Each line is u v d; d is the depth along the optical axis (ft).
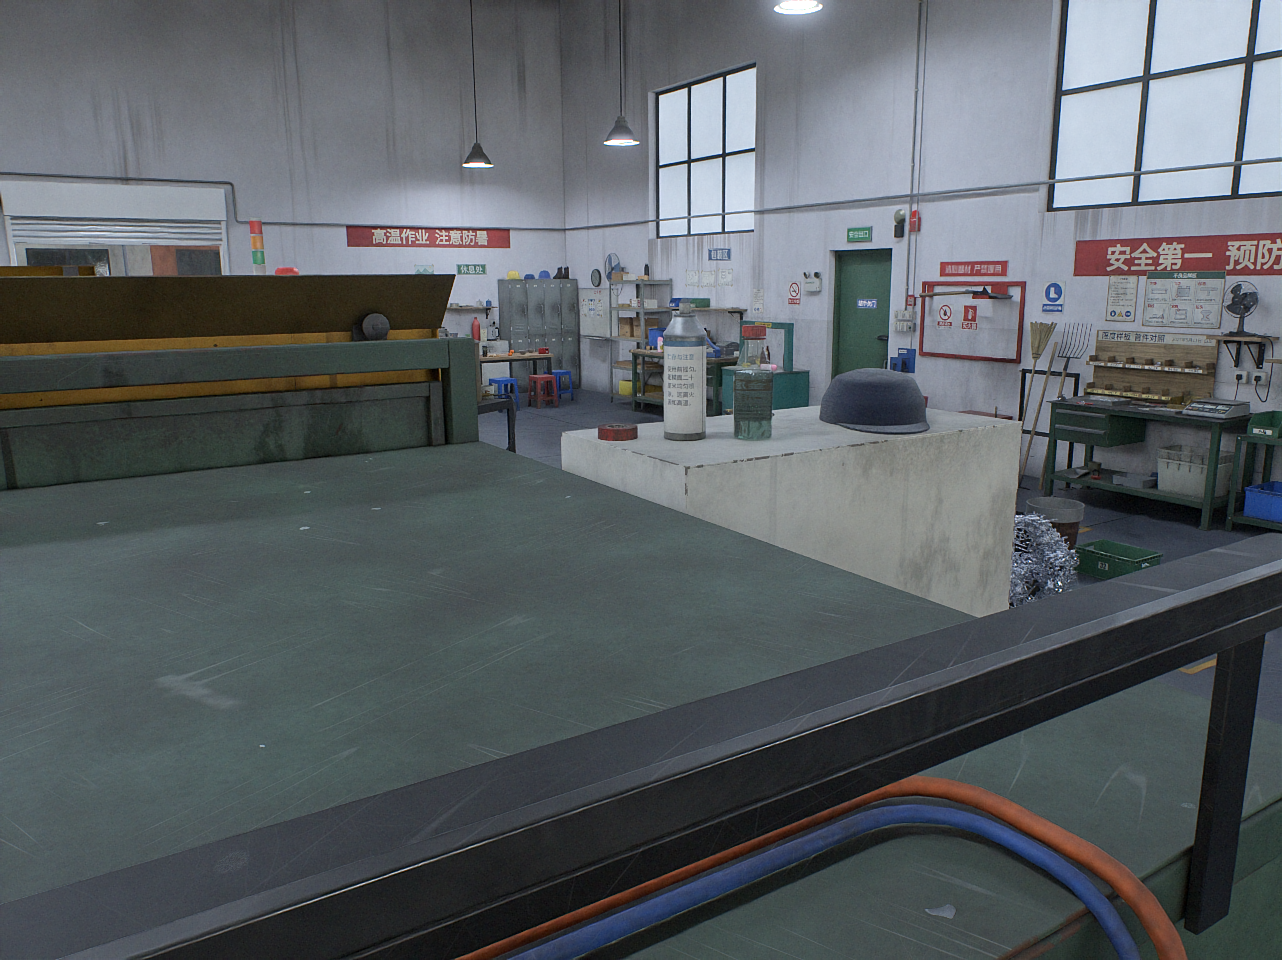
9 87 37.867
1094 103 26.268
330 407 4.247
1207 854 1.242
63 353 3.974
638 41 43.788
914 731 0.681
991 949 1.090
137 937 0.430
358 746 1.574
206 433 3.992
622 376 48.497
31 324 3.836
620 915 1.098
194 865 0.548
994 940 1.104
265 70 42.664
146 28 39.992
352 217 45.744
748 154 38.900
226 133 42.254
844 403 5.151
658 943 1.104
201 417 3.971
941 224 30.528
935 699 0.688
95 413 3.719
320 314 4.421
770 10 36.097
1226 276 23.432
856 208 33.556
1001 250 28.759
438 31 46.437
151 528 2.969
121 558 2.651
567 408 44.446
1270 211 22.438
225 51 41.696
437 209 47.884
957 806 1.383
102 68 39.406
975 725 0.719
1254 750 1.538
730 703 0.751
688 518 3.042
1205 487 22.450
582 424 39.576
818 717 0.639
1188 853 1.285
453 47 46.954
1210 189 23.971
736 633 2.059
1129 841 1.295
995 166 28.596
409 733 1.618
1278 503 21.618
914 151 31.103
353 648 1.992
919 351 31.819
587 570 2.510
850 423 5.127
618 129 36.993
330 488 3.518
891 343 32.909
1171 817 1.351
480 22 47.460
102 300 3.880
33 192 38.266
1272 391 22.855
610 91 46.313
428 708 1.711
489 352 49.127
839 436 4.826
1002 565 5.393
